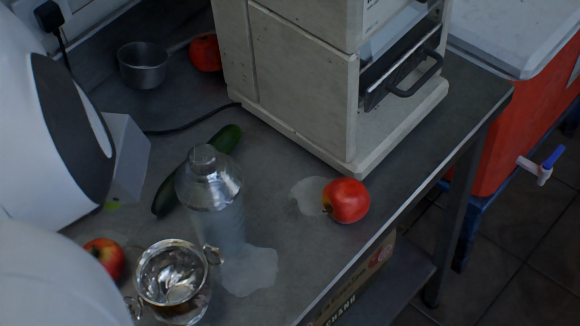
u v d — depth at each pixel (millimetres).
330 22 857
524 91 1328
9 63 454
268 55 1008
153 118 1194
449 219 1526
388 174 1103
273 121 1130
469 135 1142
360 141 1081
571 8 1330
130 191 646
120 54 1213
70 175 446
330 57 905
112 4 1190
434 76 1142
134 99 1222
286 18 917
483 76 1214
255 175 1114
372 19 863
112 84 1245
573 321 1834
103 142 488
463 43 1319
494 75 1214
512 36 1295
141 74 1184
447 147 1128
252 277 1009
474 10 1340
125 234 1062
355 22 837
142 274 951
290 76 1004
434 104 1146
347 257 1021
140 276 918
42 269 244
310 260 1021
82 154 451
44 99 452
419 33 1034
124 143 627
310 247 1033
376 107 1119
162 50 1232
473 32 1306
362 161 1058
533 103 1442
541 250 1959
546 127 1702
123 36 1225
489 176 1561
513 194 2073
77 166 448
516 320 1845
